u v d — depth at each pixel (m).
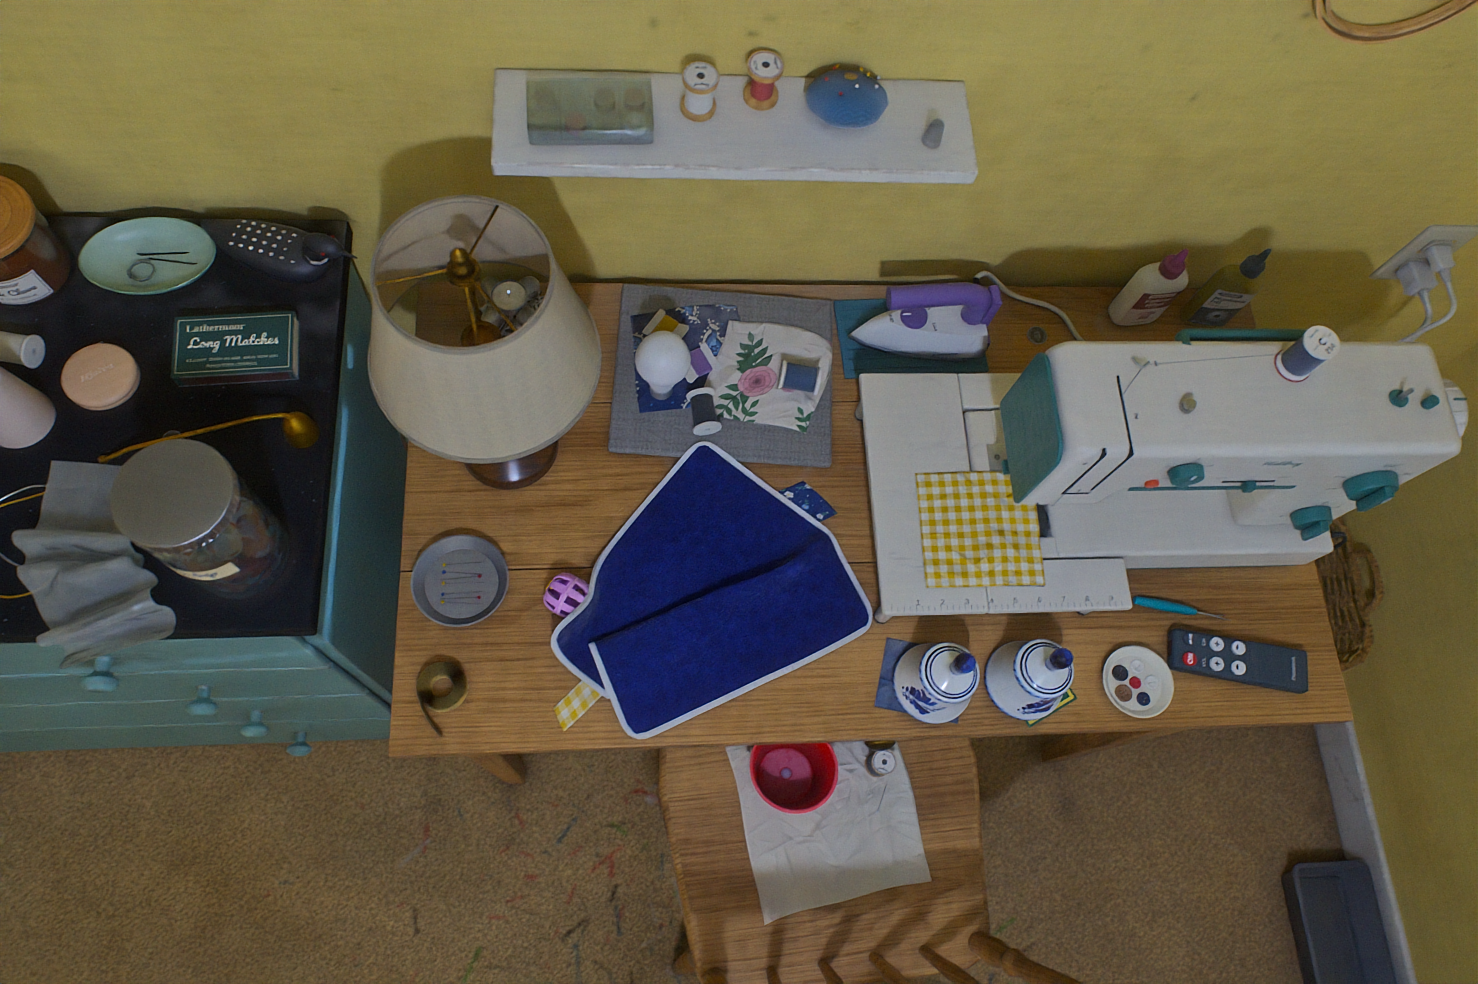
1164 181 1.156
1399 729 1.731
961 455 1.141
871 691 1.122
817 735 1.100
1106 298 1.322
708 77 0.916
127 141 1.018
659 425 1.193
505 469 1.145
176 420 1.031
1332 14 0.917
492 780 1.761
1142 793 1.853
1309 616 1.197
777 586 1.138
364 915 1.672
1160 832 1.832
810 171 0.943
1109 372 0.951
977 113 1.038
